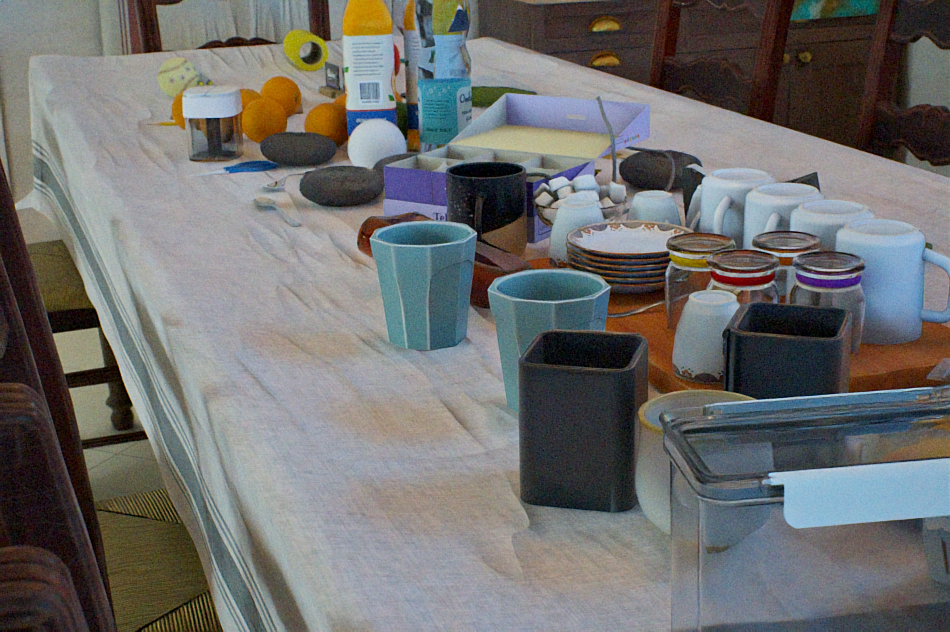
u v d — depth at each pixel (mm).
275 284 1540
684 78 3087
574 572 921
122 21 4080
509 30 4264
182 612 1506
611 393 975
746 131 2199
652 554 944
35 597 514
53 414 1311
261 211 1871
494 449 1114
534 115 1975
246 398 1168
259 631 1218
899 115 2483
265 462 1040
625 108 1898
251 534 1121
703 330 1171
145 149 2249
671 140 2230
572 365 1057
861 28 4459
